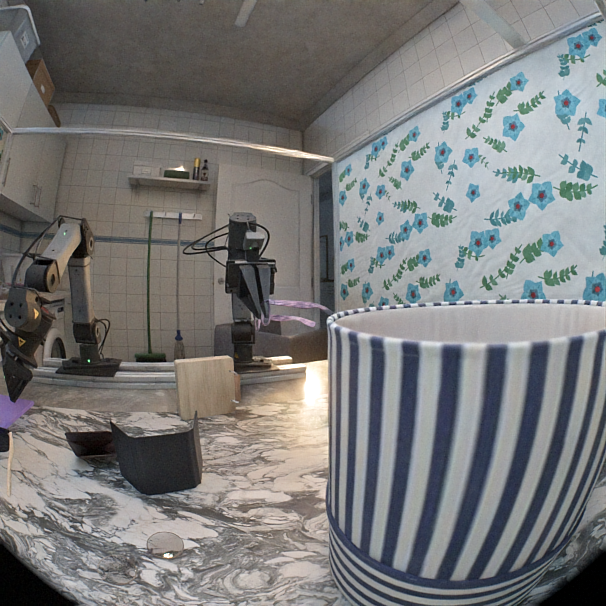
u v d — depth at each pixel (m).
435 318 0.367
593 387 0.098
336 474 0.192
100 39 1.514
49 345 1.332
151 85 2.222
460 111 0.704
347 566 0.158
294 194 2.832
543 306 0.283
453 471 0.118
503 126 0.588
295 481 0.390
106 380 0.696
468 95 0.674
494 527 0.098
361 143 1.100
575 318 0.233
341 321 0.292
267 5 1.504
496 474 0.106
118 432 0.330
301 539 0.256
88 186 2.156
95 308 2.105
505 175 0.594
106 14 1.303
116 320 2.179
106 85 2.075
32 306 0.392
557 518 0.089
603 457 0.099
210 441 0.506
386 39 1.793
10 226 1.617
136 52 1.762
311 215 2.940
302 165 3.125
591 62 0.350
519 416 0.107
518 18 0.964
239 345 0.952
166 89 2.322
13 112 1.042
